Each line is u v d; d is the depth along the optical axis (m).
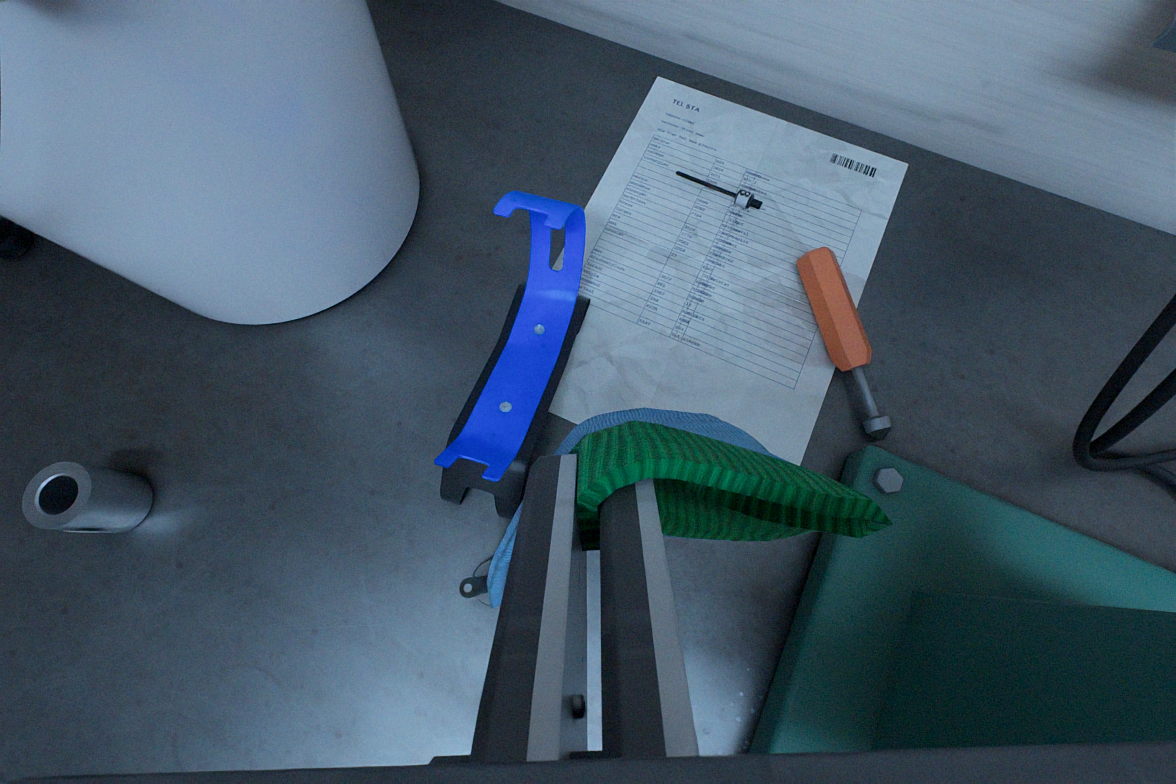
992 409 0.362
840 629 0.296
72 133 0.203
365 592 0.332
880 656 0.292
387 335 0.382
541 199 0.280
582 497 0.086
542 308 0.366
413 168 0.395
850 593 0.301
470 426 0.317
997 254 0.396
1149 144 0.365
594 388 0.369
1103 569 0.304
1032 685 0.191
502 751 0.051
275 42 0.227
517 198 0.275
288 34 0.230
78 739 0.311
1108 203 0.412
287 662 0.321
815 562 0.326
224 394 0.370
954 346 0.375
